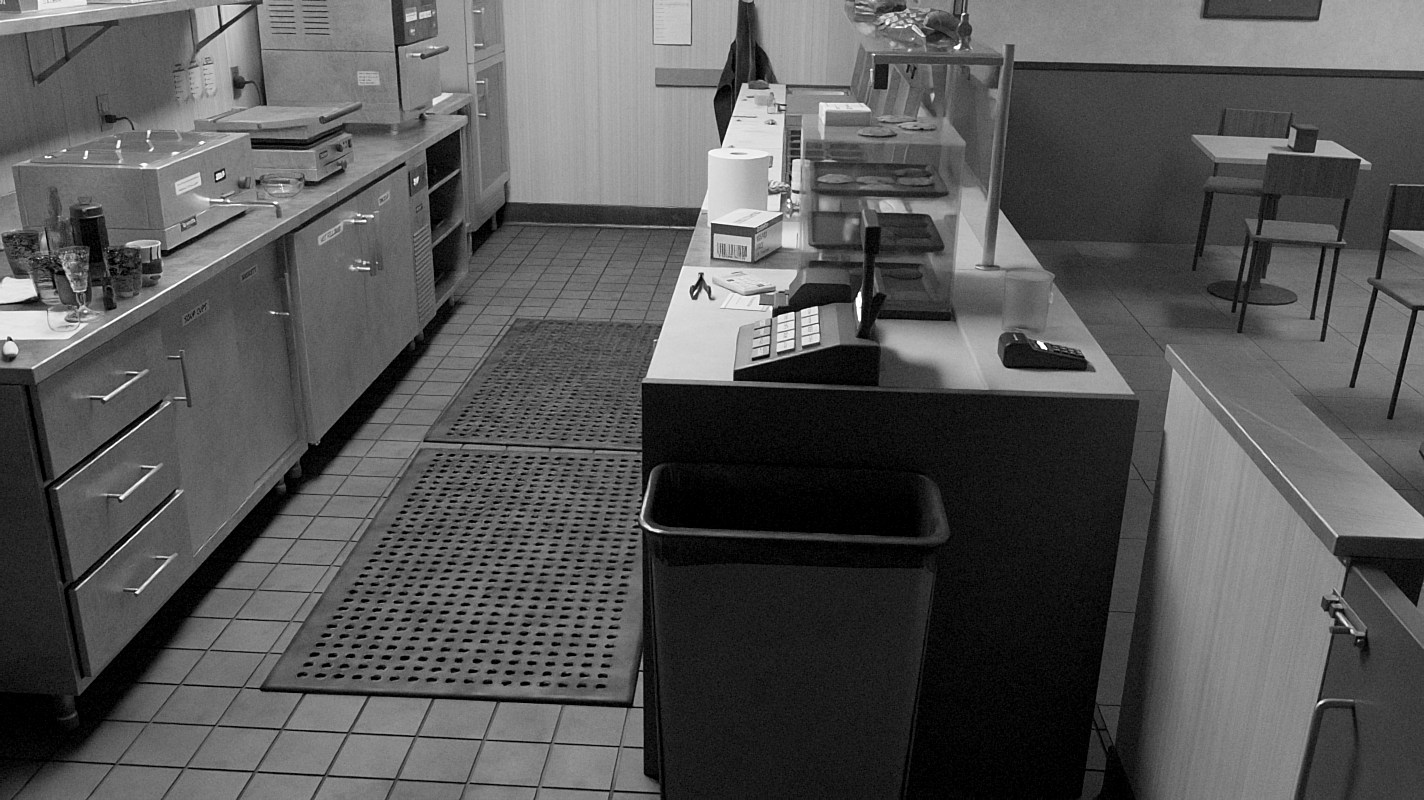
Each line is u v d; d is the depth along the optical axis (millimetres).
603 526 3903
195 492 3322
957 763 2705
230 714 2952
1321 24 7075
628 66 7396
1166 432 2382
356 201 4404
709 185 3718
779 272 3284
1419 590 1619
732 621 2262
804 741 2356
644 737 2731
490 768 2780
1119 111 7302
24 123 3708
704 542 2191
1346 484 1750
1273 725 1828
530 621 3345
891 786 2387
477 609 3399
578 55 7391
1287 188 5597
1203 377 2163
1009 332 2596
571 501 4043
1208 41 7145
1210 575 2115
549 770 2776
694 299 3036
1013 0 7133
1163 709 2339
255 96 5317
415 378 5141
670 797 2437
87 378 2733
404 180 4952
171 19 4568
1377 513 1663
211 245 3468
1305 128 6110
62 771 2745
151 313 2978
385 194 4720
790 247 3540
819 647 2272
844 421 2441
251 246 3527
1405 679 1453
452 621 3339
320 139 4354
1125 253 7315
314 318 4047
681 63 7371
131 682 3075
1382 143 7273
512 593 3483
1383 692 1504
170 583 3146
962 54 3102
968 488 2475
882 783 2383
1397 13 7029
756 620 2258
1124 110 7298
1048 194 7498
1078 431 2418
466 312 6018
